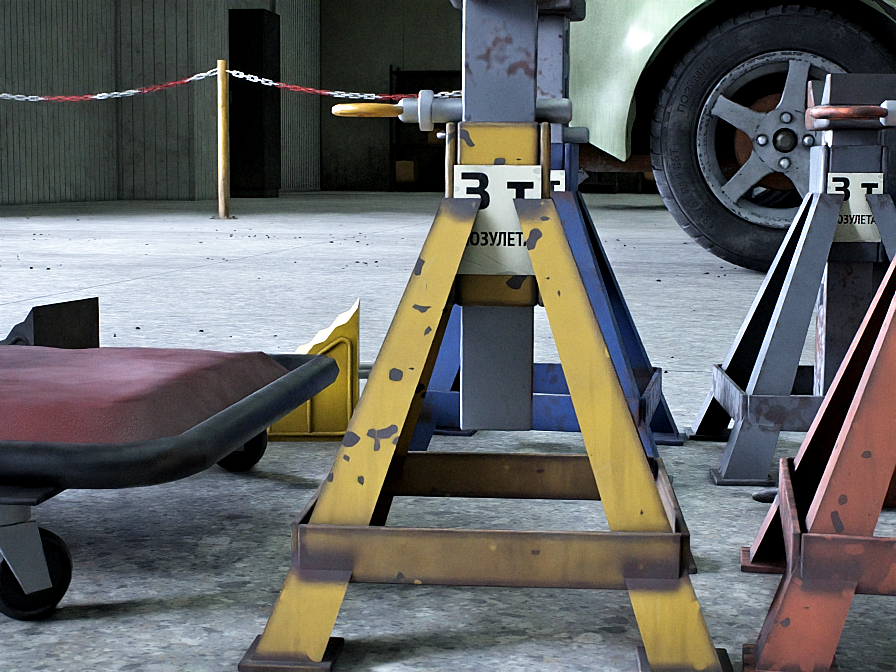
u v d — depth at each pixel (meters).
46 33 10.614
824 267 1.004
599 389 0.619
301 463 1.033
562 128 1.020
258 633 0.647
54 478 0.646
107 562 0.764
